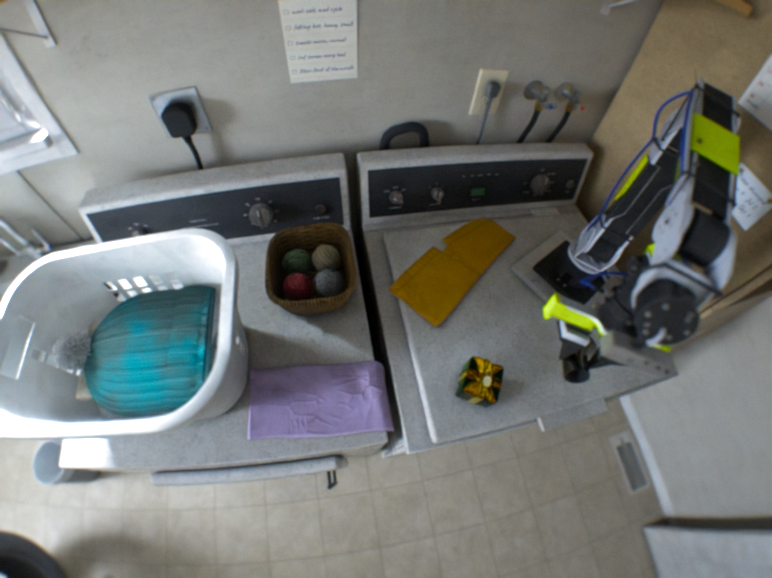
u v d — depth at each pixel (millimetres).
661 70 583
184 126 633
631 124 710
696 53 486
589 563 1017
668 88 579
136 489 1166
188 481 629
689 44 495
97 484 1155
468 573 1036
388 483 1239
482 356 607
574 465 1256
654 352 302
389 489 1226
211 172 704
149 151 703
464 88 711
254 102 662
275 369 606
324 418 561
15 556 737
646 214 469
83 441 509
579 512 1141
